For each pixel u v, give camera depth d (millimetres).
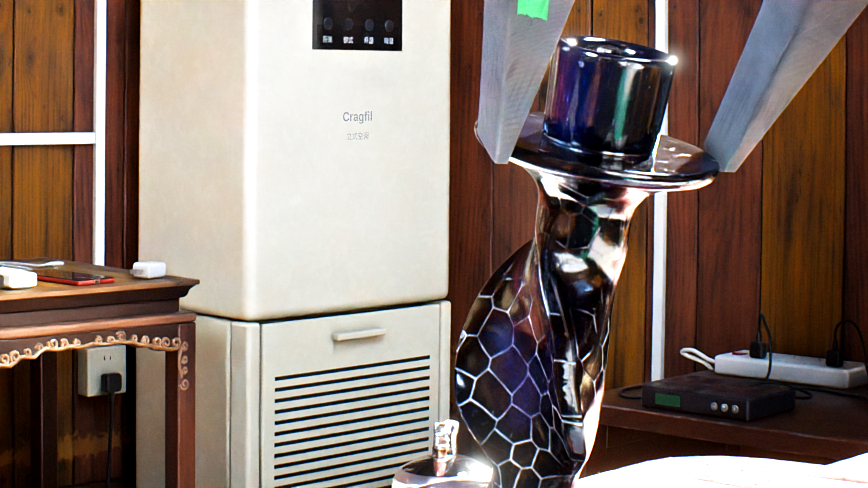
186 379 2803
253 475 3054
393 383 3284
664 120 3112
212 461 3114
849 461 842
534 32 462
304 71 3157
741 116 510
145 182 3276
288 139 3128
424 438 3335
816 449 2343
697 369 3049
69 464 3256
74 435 3267
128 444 3347
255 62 3085
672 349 3091
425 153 3354
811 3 486
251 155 3076
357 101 3241
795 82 502
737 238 3002
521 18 458
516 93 473
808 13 488
